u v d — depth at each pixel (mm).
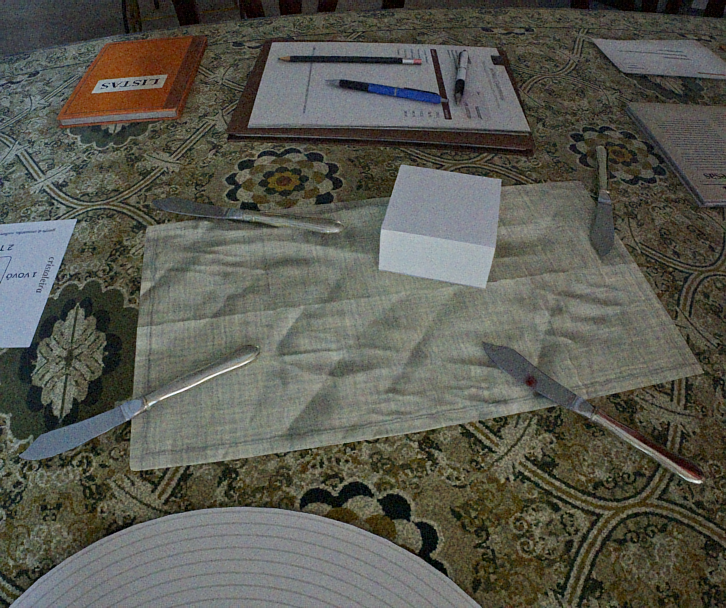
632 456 358
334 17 809
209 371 391
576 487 345
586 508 335
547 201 531
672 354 412
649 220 518
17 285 455
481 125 587
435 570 309
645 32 837
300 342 419
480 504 339
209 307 441
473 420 377
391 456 361
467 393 391
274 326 429
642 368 404
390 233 436
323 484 348
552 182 551
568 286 458
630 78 718
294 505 339
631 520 328
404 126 585
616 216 520
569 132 616
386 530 329
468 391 392
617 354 413
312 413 380
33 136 612
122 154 581
